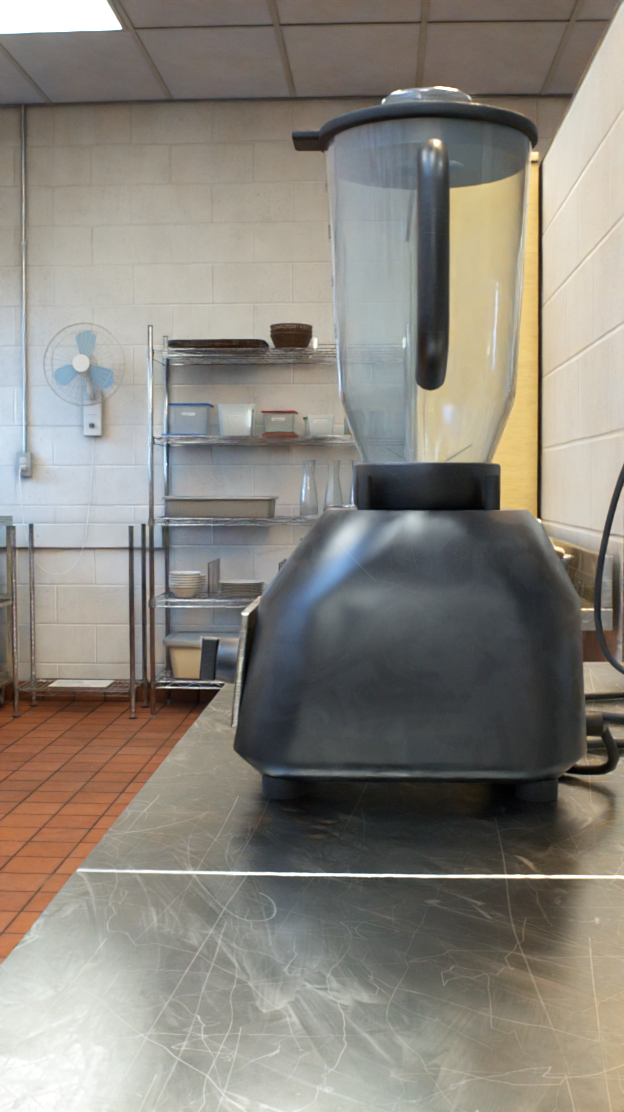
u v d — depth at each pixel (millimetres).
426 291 728
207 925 556
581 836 697
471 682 758
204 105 6316
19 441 6468
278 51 5593
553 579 778
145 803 775
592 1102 393
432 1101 395
